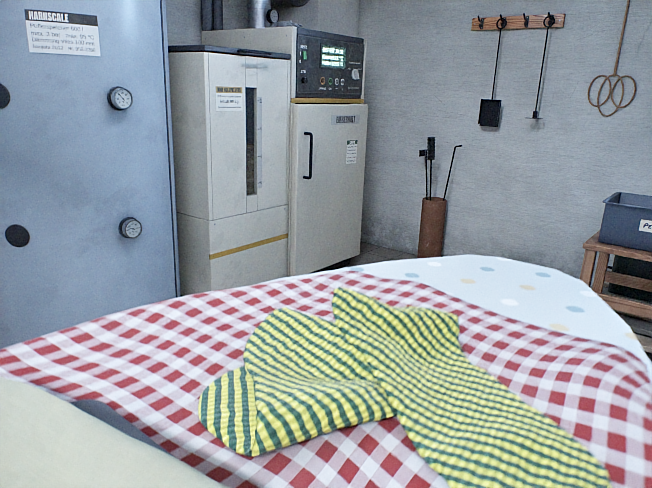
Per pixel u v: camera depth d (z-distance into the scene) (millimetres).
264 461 255
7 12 1530
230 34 2677
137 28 1757
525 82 2852
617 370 335
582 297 483
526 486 239
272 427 256
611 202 2060
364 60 2910
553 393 319
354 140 2928
